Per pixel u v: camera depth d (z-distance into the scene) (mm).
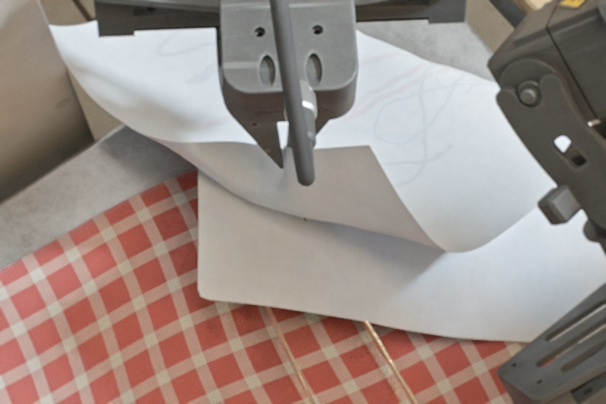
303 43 505
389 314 709
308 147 462
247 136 730
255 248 697
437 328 717
